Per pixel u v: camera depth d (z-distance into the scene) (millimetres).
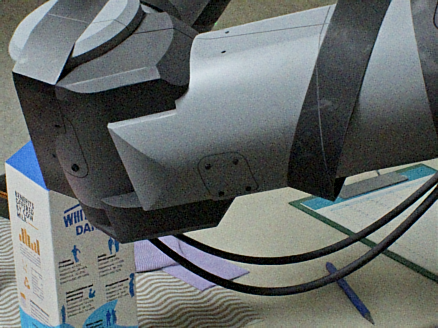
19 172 1011
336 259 1348
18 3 1510
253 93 585
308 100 578
